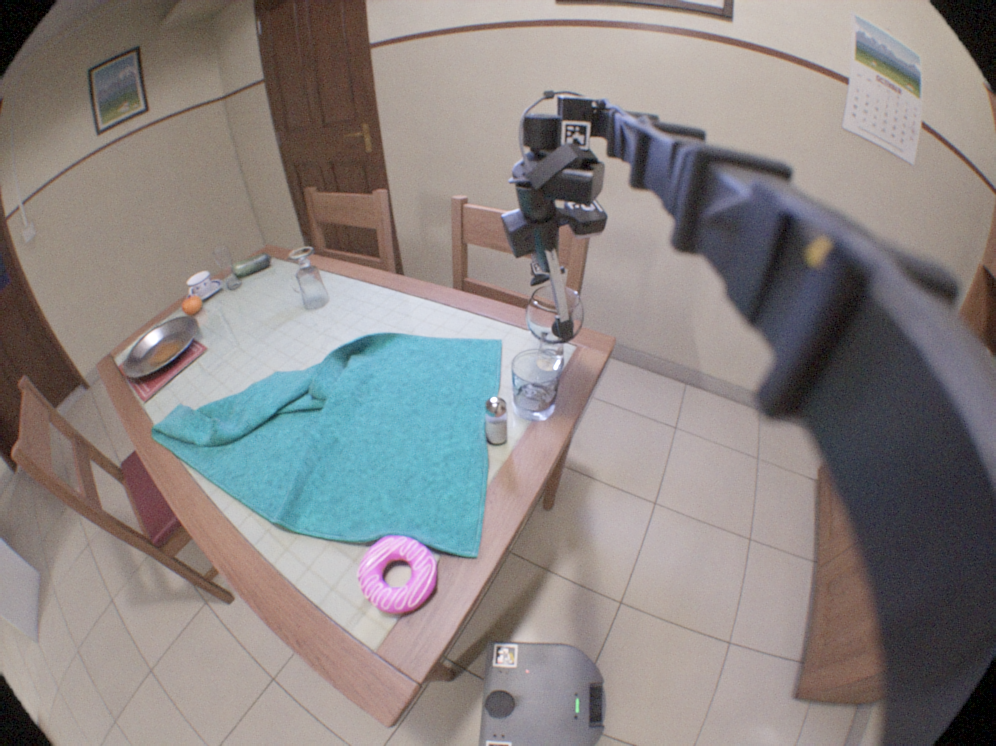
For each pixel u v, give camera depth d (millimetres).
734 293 119
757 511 1211
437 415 647
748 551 1105
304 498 521
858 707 533
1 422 1122
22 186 837
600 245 1533
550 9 974
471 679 886
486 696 742
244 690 785
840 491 64
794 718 630
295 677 850
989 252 369
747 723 674
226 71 1803
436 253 2035
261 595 414
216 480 541
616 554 1156
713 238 136
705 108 977
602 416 1599
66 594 804
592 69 1074
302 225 2487
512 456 586
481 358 752
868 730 388
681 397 1662
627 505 1288
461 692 857
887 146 655
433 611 416
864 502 55
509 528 498
